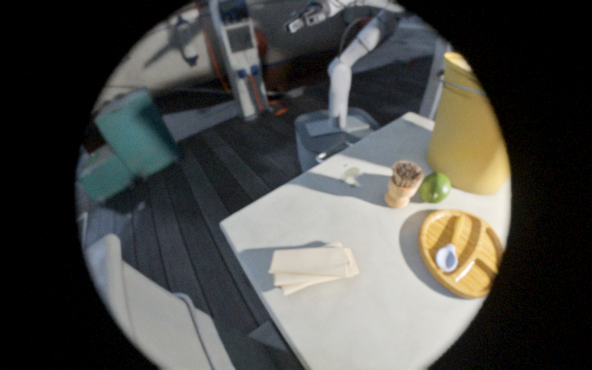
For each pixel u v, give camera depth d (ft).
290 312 0.917
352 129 3.390
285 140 5.263
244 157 4.923
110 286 0.441
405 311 0.850
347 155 1.712
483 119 0.895
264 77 8.756
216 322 1.134
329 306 0.917
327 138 3.311
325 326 0.857
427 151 1.536
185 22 4.721
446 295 0.861
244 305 2.527
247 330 2.307
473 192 1.241
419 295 0.887
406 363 0.696
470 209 1.178
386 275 0.982
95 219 4.010
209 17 5.240
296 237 1.203
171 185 4.493
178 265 3.030
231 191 4.100
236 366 0.949
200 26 5.307
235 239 1.242
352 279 0.993
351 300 0.923
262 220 1.323
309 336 0.836
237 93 5.881
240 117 6.533
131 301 0.497
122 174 4.429
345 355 0.764
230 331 1.283
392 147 1.725
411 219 1.193
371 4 1.933
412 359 0.702
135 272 0.619
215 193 4.114
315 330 0.850
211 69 6.750
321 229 1.223
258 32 5.756
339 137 3.293
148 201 4.200
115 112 3.620
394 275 0.976
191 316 0.843
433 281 0.920
